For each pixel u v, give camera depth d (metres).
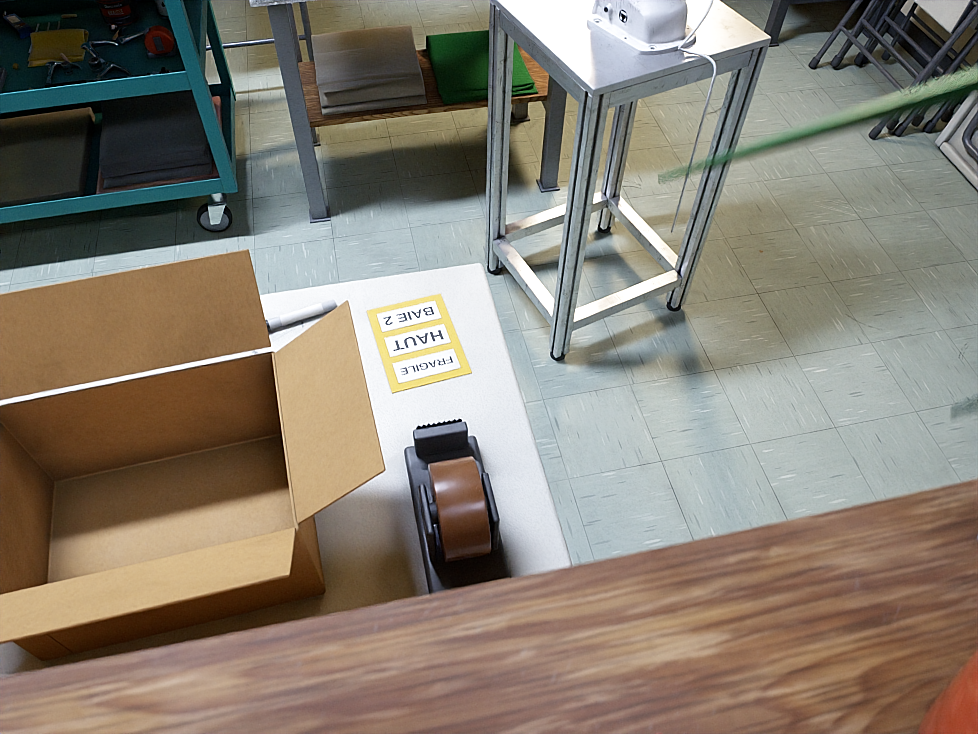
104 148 2.047
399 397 0.979
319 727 0.279
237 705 0.283
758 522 1.690
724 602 0.310
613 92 1.354
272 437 0.933
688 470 1.768
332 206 2.306
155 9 2.042
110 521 0.861
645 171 2.431
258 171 2.403
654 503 1.715
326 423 0.725
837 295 2.115
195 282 0.779
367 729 0.279
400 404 0.973
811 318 2.061
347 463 0.688
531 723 0.281
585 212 1.565
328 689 0.287
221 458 0.913
